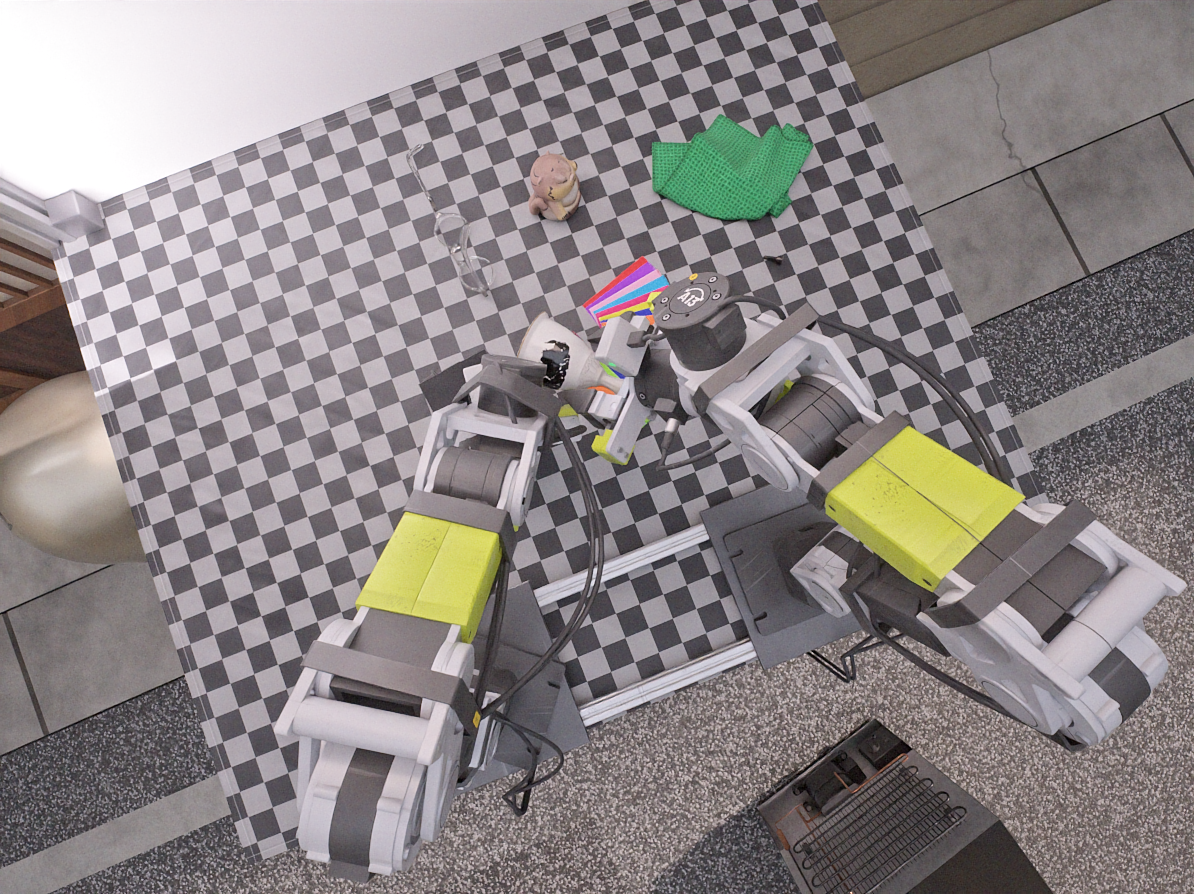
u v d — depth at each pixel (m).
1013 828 1.483
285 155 0.694
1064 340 1.595
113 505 0.846
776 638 0.622
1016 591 0.260
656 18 0.711
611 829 1.479
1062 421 1.574
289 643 0.645
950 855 1.017
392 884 1.465
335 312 0.677
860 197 0.692
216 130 0.655
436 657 0.273
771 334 0.336
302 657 0.643
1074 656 0.237
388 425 0.666
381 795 0.268
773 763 1.495
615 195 0.691
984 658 0.292
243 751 0.634
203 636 0.645
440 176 0.692
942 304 0.681
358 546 0.654
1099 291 1.607
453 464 0.375
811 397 0.340
